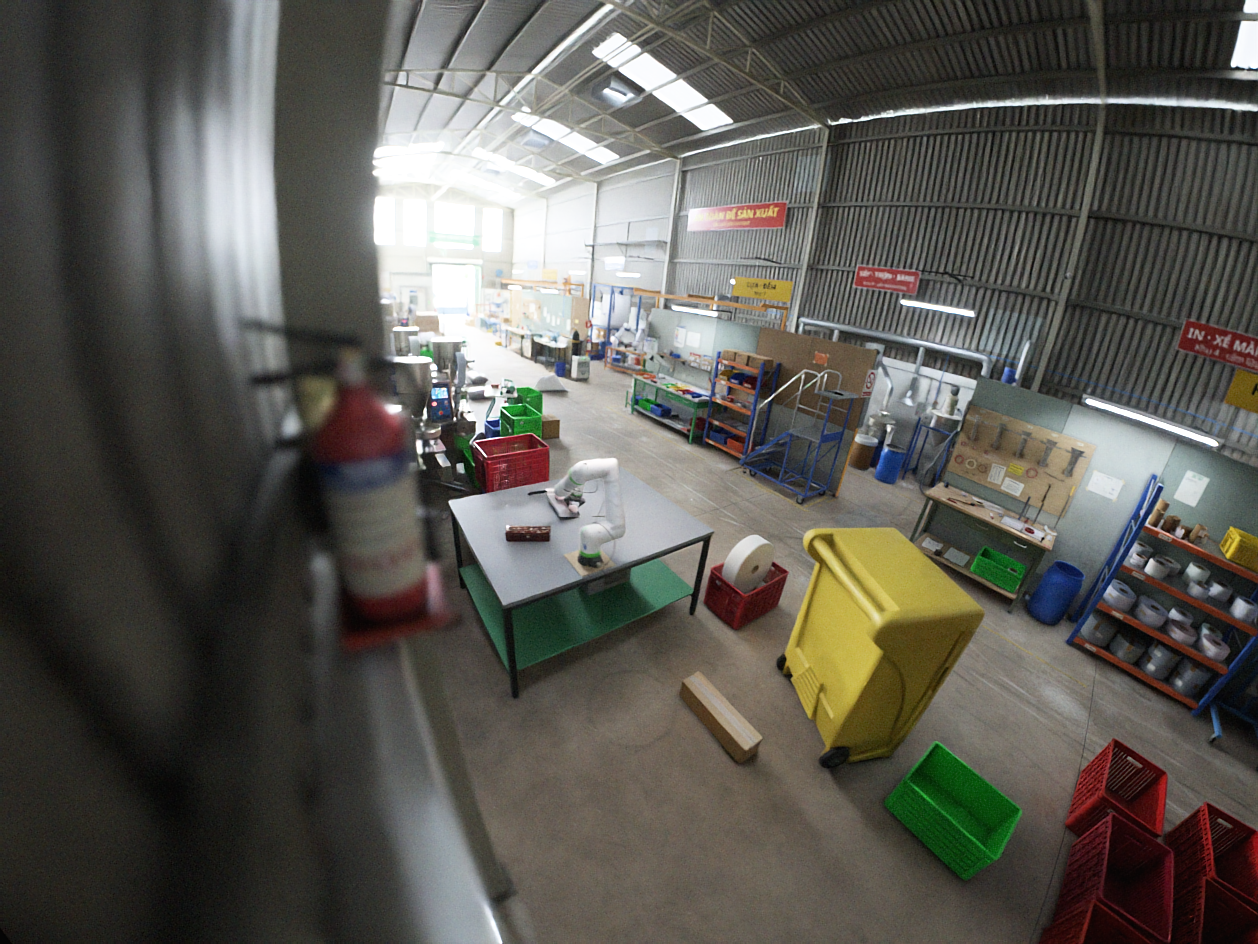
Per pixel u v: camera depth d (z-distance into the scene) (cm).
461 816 109.9
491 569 242.1
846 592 221.7
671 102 838.2
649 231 1270.6
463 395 509.0
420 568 61.2
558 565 253.9
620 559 267.0
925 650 186.0
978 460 426.5
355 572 54.0
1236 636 219.1
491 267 2234.0
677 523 316.6
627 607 313.1
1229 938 80.9
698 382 794.2
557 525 295.9
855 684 204.4
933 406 689.5
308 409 46.3
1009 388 390.1
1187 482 263.7
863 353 524.7
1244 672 219.1
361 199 48.2
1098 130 396.0
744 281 667.5
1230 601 225.8
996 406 404.1
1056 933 115.0
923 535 475.5
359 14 37.7
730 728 231.3
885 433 708.1
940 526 473.3
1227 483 235.7
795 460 641.7
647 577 349.6
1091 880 123.9
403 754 45.4
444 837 37.5
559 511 308.2
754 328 665.7
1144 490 294.1
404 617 60.2
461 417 517.9
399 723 49.3
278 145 39.5
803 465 611.2
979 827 179.7
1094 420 326.7
